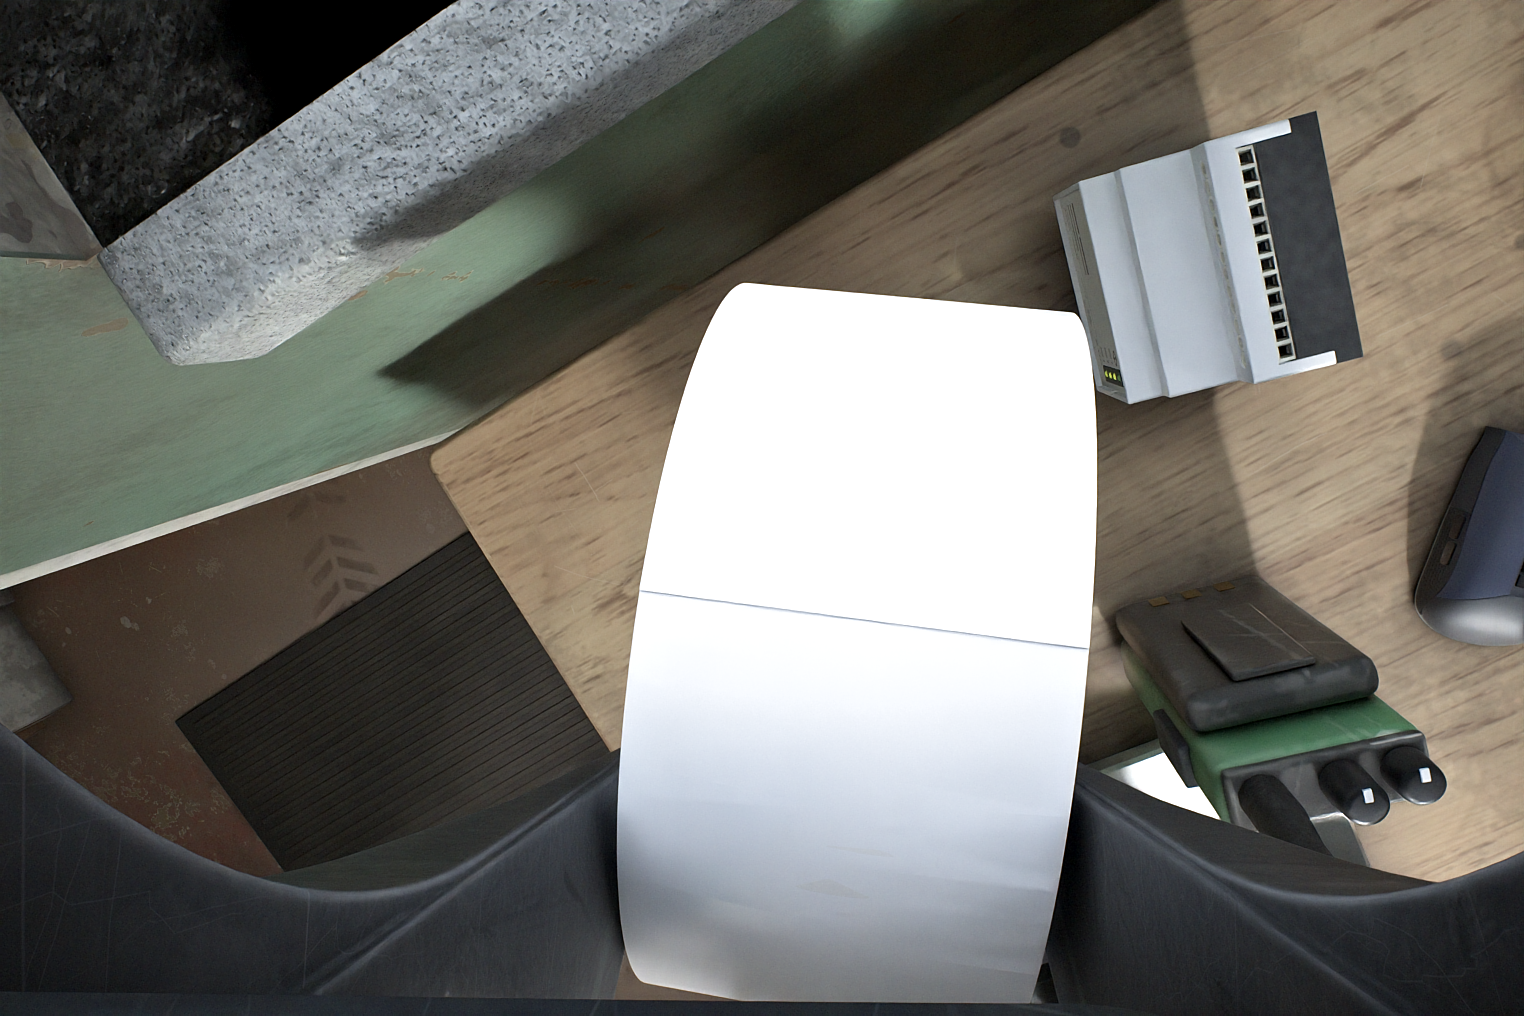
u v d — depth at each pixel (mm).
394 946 66
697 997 1320
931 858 109
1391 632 387
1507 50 350
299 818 1323
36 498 311
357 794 1309
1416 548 381
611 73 170
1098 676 400
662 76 184
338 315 308
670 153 350
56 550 398
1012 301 379
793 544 112
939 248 379
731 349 128
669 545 113
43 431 257
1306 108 359
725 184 462
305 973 57
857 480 114
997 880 108
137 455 331
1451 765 394
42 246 174
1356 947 57
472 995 79
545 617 418
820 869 111
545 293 468
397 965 66
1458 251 362
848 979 120
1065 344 129
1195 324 304
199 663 1305
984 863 108
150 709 1323
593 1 167
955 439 117
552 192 313
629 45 168
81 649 1317
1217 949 74
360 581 1265
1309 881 71
